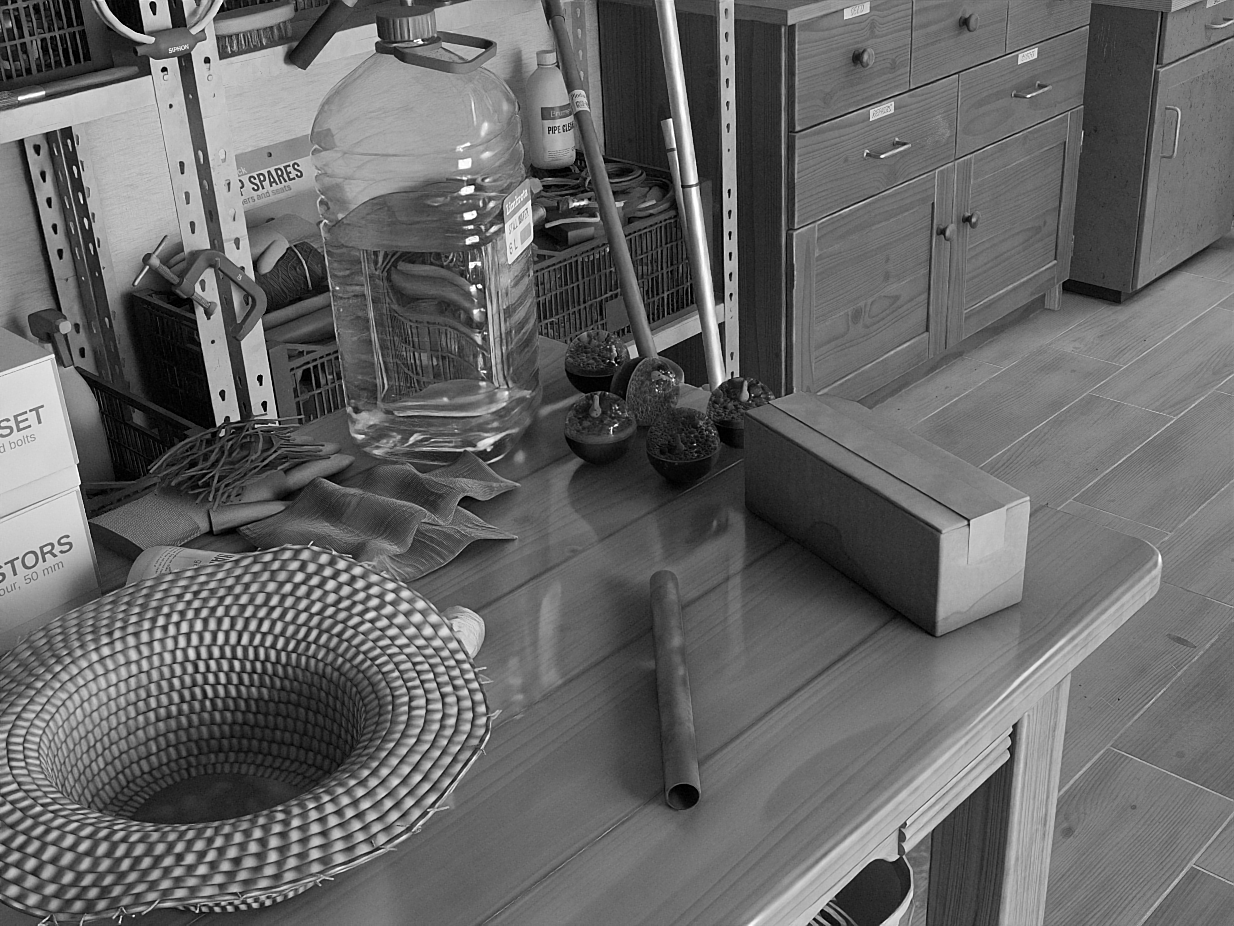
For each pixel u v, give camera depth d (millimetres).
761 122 2667
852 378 2998
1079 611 1128
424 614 1006
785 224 2725
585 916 878
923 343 3159
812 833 931
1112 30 3368
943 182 3036
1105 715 2246
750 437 1250
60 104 1720
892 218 2938
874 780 971
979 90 3038
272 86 2380
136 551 1251
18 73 1779
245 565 1052
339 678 960
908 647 1099
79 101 1736
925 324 3157
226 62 1859
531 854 926
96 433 2144
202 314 1936
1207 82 3523
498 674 1094
